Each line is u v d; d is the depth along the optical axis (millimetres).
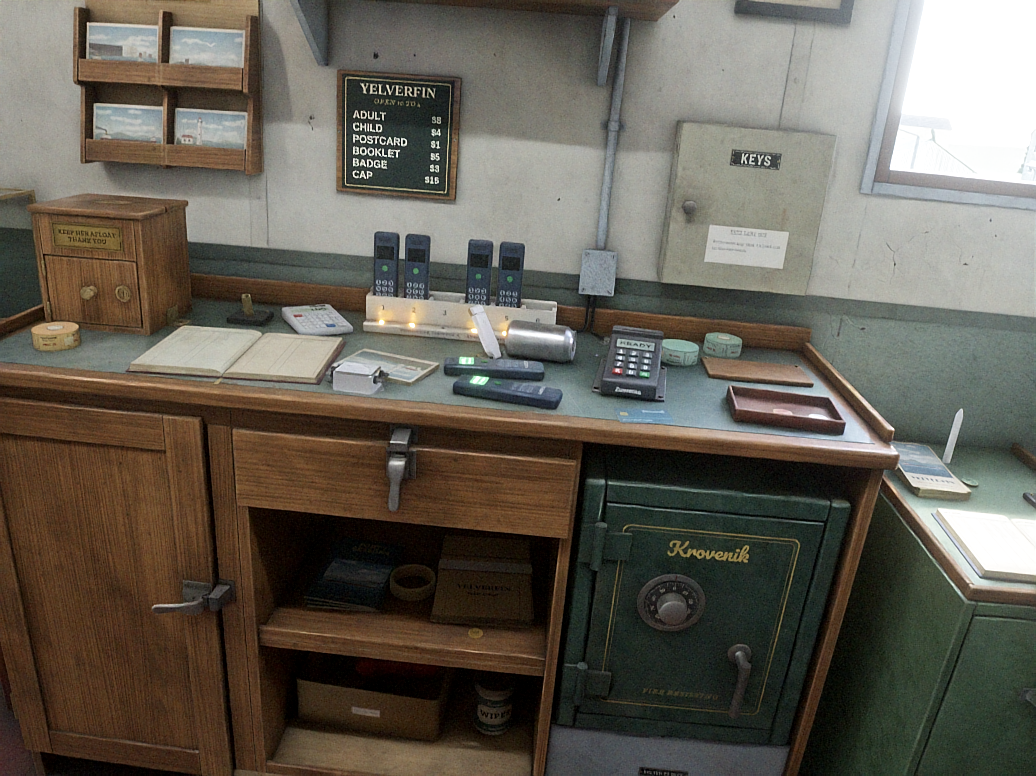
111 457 1216
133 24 1435
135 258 1312
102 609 1324
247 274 1606
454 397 1195
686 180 1405
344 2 1412
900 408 1615
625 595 1259
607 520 1213
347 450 1176
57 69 1484
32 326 1365
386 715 1540
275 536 1391
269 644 1349
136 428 1188
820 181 1389
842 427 1164
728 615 1260
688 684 1314
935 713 1153
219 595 1267
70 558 1290
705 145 1382
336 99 1473
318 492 1205
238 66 1417
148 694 1385
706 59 1406
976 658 1114
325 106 1479
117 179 1553
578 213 1519
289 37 1439
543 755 1384
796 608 1248
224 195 1551
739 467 1275
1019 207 1449
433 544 1669
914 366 1581
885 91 1395
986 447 1632
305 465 1190
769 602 1247
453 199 1512
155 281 1362
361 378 1174
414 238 1441
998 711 1145
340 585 1487
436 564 1600
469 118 1470
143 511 1247
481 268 1452
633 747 1380
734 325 1560
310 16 1323
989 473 1505
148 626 1329
